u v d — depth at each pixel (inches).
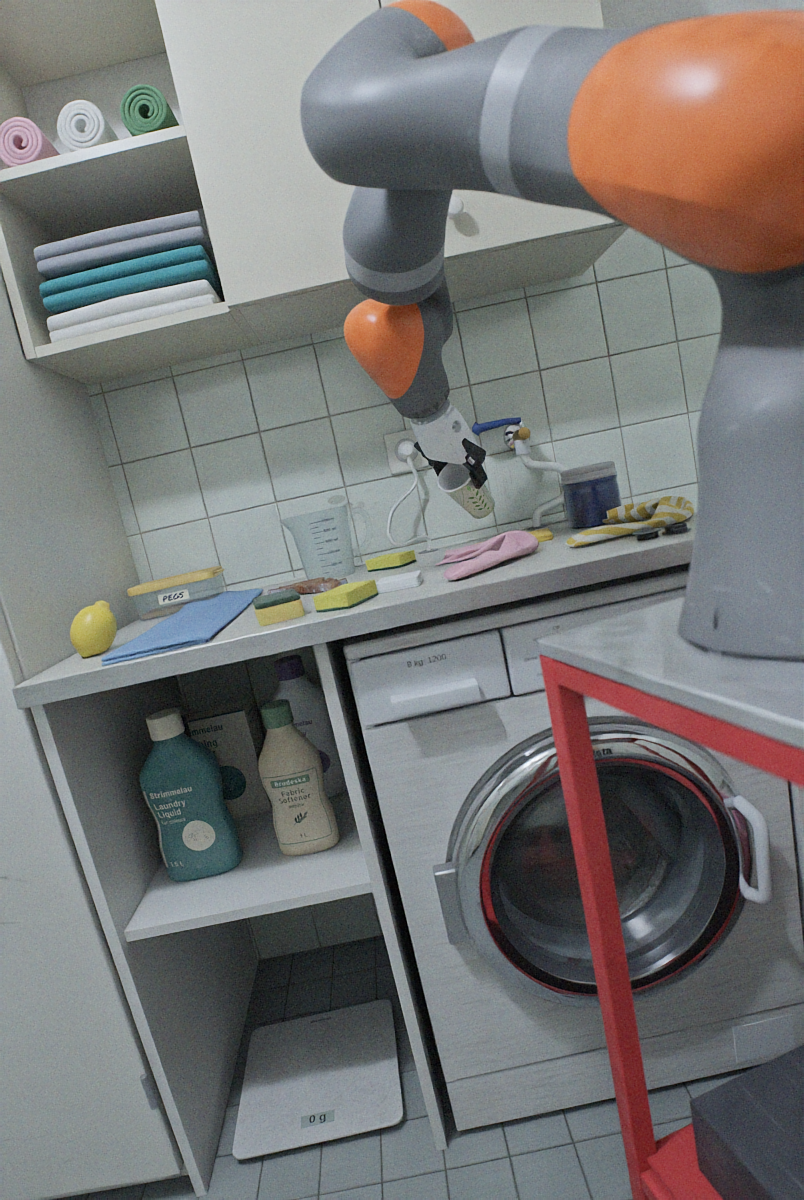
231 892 42.21
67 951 39.17
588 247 48.37
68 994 39.66
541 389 57.28
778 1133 26.83
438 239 33.66
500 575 36.72
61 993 39.64
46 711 37.28
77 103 43.33
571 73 20.29
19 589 38.89
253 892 41.67
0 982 39.43
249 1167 44.14
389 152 25.41
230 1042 53.30
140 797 47.19
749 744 16.98
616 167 19.03
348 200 43.55
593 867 28.22
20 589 39.00
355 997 58.01
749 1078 29.48
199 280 46.70
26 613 39.11
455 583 37.40
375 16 25.97
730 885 38.39
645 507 44.51
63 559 45.33
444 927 40.29
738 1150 26.55
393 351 40.62
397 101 24.15
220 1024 52.12
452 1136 43.35
